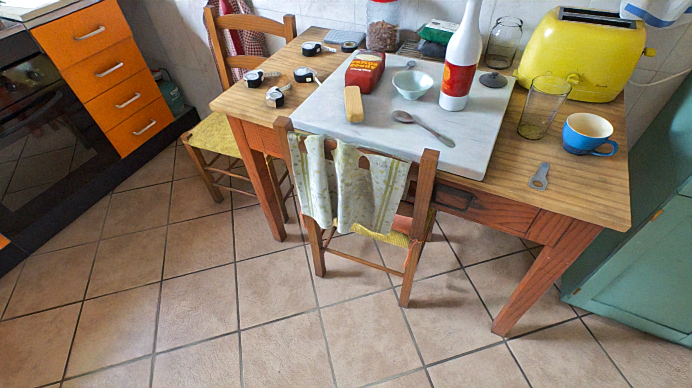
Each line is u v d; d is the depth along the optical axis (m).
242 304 1.435
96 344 1.350
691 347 1.232
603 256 1.119
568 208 0.724
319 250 1.356
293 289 1.470
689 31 0.919
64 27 1.437
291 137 0.873
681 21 0.888
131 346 1.338
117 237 1.701
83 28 1.500
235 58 1.550
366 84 0.959
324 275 1.509
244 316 1.399
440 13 1.172
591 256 1.213
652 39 0.966
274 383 1.228
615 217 0.702
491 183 0.780
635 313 1.196
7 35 1.303
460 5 1.127
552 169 0.802
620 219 0.698
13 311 1.460
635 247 0.999
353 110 0.877
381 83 1.035
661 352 1.239
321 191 0.914
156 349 1.327
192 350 1.318
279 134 0.879
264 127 1.052
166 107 2.017
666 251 0.971
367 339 1.316
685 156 0.856
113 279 1.542
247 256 1.593
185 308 1.434
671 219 0.890
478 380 1.205
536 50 0.948
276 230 1.558
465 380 1.207
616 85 0.916
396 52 1.195
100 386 1.247
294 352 1.296
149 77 1.864
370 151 0.799
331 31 1.347
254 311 1.412
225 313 1.412
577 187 0.761
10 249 1.567
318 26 1.422
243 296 1.459
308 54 1.223
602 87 0.924
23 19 1.313
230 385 1.230
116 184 1.933
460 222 1.669
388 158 0.791
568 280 1.353
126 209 1.824
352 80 0.964
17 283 1.551
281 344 1.318
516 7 1.060
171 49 1.960
